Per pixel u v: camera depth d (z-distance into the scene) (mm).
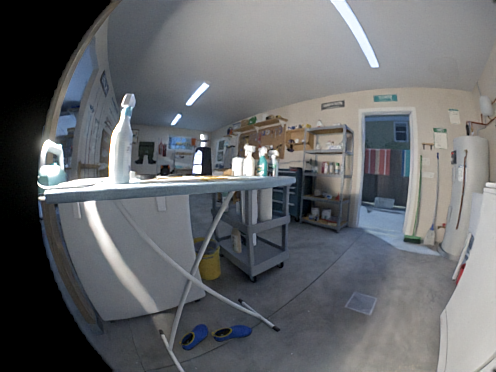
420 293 907
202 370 289
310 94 2856
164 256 384
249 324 710
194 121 4272
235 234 1288
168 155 4586
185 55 1290
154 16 423
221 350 464
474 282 374
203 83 2110
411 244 1884
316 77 2211
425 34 807
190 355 350
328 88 2552
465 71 993
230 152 4950
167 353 281
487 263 324
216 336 523
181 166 4856
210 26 936
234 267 1326
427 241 1777
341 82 2289
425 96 1839
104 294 225
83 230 214
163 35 765
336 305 937
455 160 1405
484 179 1055
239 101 3156
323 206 3044
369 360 443
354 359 470
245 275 1232
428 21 617
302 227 2643
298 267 1454
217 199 4228
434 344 387
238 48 1430
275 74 2146
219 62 1656
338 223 2410
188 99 2663
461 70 1025
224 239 1539
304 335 670
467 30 402
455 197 1402
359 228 2656
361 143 2554
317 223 2632
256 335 633
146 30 535
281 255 1330
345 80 2208
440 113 1736
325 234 2368
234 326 643
